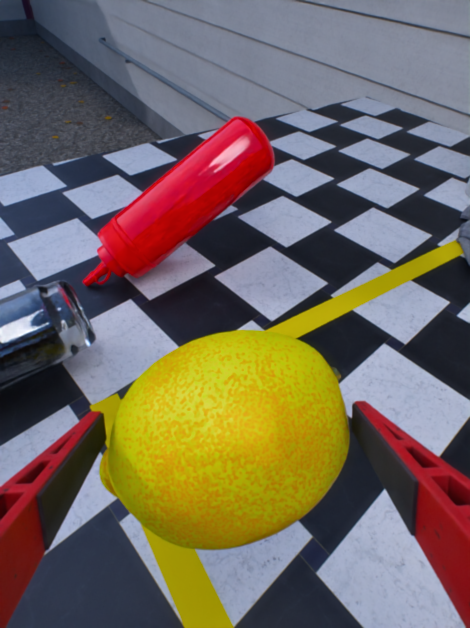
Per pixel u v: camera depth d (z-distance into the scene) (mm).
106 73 3237
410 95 1091
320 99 1367
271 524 122
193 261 476
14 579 83
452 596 81
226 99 1864
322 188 616
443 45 972
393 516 275
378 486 290
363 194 606
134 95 2869
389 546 262
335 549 260
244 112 1775
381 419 126
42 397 336
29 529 90
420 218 560
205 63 1923
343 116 852
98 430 135
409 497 97
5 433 312
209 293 436
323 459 125
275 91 1546
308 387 128
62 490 105
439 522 85
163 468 117
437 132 799
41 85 3516
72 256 477
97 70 3440
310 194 602
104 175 630
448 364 373
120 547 258
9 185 599
